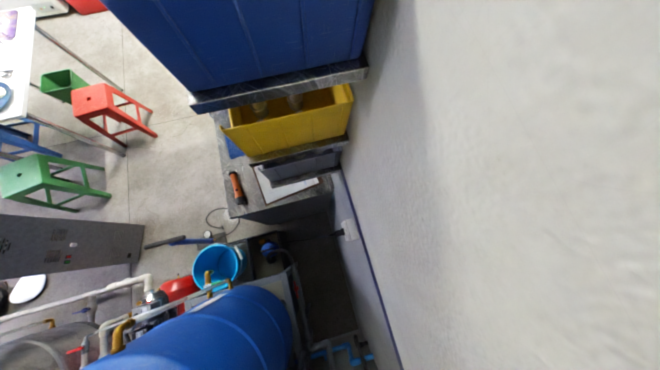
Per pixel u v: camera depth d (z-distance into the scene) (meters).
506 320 0.158
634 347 0.092
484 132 0.135
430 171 0.205
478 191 0.153
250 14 0.191
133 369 0.455
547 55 0.094
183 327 0.618
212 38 0.202
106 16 2.413
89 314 1.464
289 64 0.255
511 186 0.127
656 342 0.085
